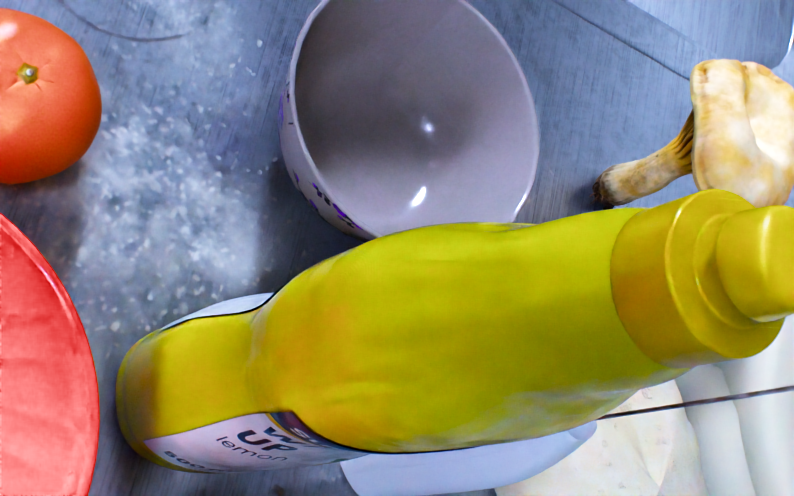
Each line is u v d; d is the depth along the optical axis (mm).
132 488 366
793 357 470
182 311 387
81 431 270
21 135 338
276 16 433
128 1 403
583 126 501
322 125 423
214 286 396
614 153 507
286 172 420
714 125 416
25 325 278
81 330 273
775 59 592
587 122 503
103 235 380
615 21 526
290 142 379
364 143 430
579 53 510
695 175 422
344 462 401
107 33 397
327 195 369
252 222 409
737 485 454
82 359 272
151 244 388
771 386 460
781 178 432
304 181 383
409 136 441
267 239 410
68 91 347
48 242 370
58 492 267
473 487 350
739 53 624
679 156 452
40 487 271
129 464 367
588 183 495
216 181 405
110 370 371
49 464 271
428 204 432
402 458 370
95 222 379
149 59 403
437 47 429
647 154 517
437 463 355
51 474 270
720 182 418
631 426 421
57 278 273
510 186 417
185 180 399
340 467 405
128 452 368
